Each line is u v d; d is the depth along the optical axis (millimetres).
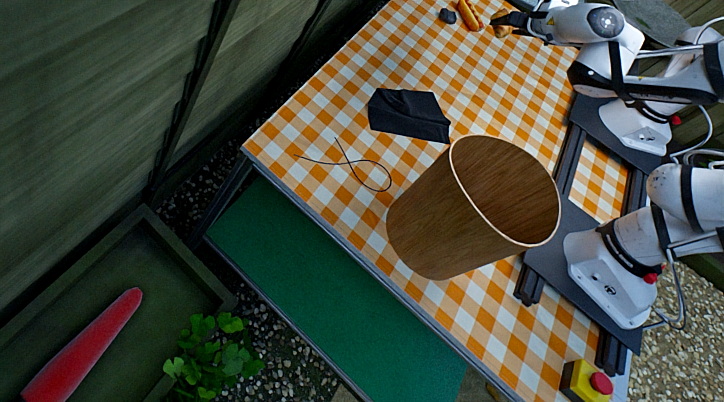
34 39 592
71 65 704
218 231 1668
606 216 1477
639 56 1126
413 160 1412
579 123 1647
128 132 1080
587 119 1672
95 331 1177
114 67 826
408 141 1452
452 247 1064
